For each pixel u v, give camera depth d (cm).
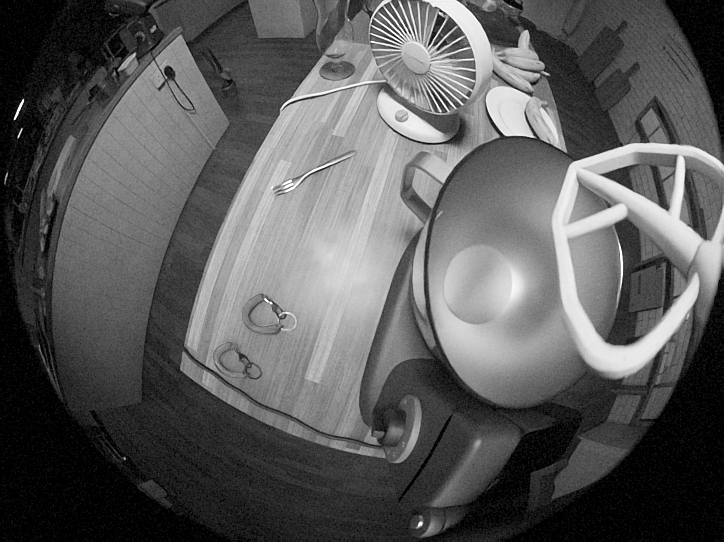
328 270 33.1
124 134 71.0
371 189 37.7
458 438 8.4
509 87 46.5
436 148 40.8
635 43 89.5
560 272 7.3
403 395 19.9
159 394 80.1
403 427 14.6
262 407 24.0
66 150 45.8
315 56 189.1
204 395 88.1
